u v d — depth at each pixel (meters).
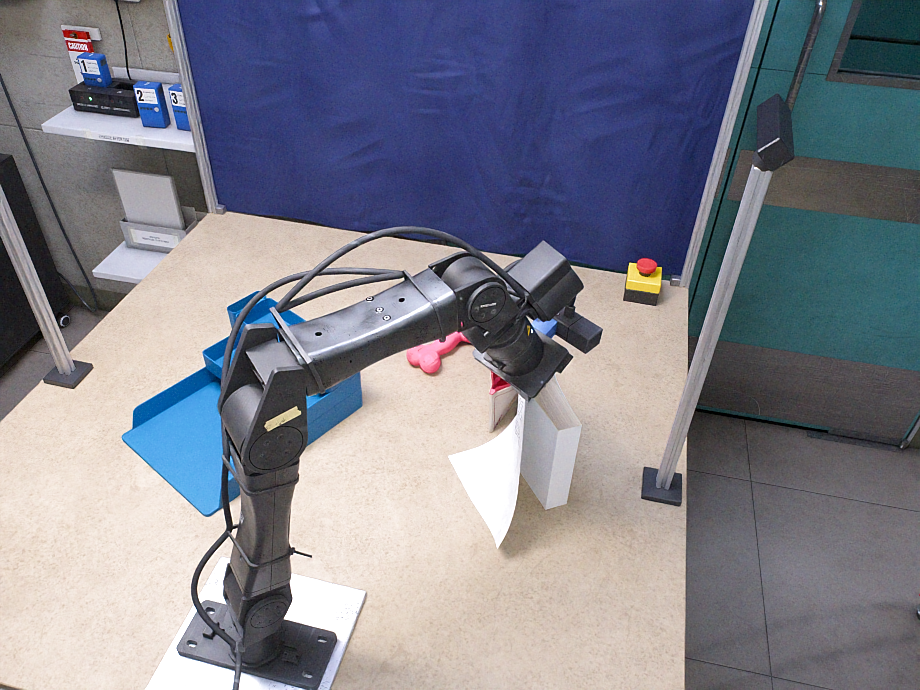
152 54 2.037
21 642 0.951
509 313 0.786
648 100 1.390
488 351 0.843
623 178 1.499
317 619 0.977
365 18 1.431
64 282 2.681
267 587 0.835
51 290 2.530
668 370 1.387
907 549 2.026
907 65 2.495
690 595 1.901
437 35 1.418
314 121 1.586
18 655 0.938
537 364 0.896
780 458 2.267
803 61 1.631
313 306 1.507
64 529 1.084
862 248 1.941
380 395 1.315
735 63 1.324
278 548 0.806
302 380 0.677
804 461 2.260
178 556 1.054
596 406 1.309
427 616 0.994
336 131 1.585
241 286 1.553
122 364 1.359
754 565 1.974
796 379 2.246
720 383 2.318
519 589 1.029
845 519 2.098
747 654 1.784
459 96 1.486
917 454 2.294
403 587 1.026
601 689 0.925
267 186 1.727
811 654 1.788
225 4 1.473
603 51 1.362
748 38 1.259
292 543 1.076
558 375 1.368
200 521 1.101
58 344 1.275
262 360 0.699
